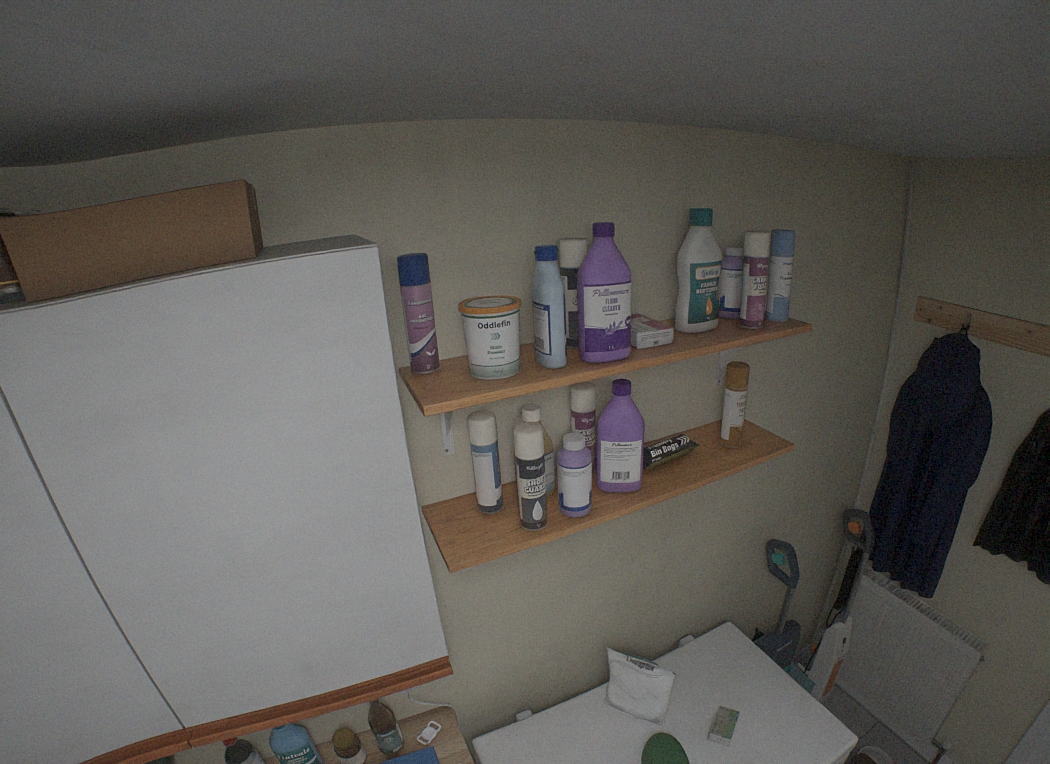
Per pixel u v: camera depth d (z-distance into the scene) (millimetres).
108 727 603
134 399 511
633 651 1608
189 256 549
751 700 1320
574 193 1010
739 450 1238
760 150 1177
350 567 704
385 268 901
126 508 539
